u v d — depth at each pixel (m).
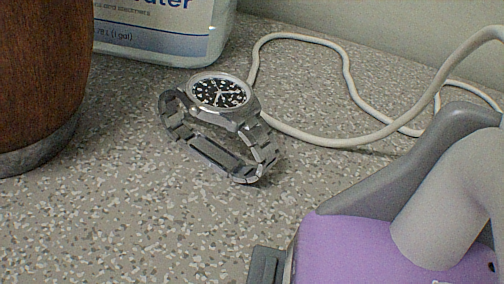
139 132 0.270
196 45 0.317
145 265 0.197
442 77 0.194
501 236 0.089
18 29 0.168
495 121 0.130
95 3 0.299
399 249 0.151
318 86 0.351
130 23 0.307
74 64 0.207
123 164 0.246
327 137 0.301
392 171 0.153
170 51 0.319
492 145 0.108
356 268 0.143
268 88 0.335
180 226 0.220
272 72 0.355
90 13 0.215
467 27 0.408
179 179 0.246
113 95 0.294
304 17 0.446
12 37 0.167
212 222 0.226
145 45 0.317
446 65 0.185
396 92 0.370
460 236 0.133
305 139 0.289
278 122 0.293
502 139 0.107
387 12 0.422
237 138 0.283
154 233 0.213
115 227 0.211
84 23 0.207
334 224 0.164
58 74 0.197
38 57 0.180
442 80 0.196
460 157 0.123
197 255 0.208
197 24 0.305
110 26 0.310
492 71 0.430
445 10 0.404
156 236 0.212
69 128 0.238
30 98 0.188
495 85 0.439
